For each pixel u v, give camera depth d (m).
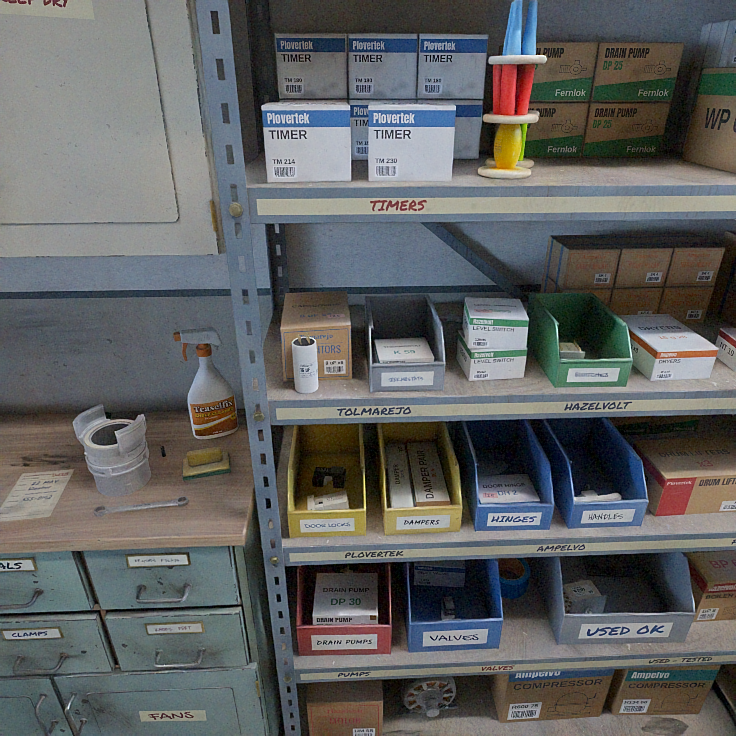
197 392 1.242
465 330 0.985
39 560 1.048
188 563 1.067
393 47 0.927
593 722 1.500
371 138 0.774
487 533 1.097
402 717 1.511
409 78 0.950
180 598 1.065
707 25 1.023
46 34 0.788
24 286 1.262
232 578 1.093
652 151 1.041
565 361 0.925
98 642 1.160
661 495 1.114
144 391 1.401
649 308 1.176
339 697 1.379
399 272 1.288
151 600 1.061
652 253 1.119
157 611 1.143
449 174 0.795
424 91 0.961
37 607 1.105
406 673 1.258
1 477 1.172
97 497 1.116
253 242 1.240
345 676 1.253
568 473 1.100
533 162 0.925
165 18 0.788
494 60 0.762
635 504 1.087
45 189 0.883
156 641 1.167
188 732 1.316
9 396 1.389
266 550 1.063
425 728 1.486
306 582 1.413
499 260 1.286
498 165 0.838
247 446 1.272
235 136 0.725
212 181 0.904
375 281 1.295
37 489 1.136
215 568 1.078
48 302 1.282
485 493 1.137
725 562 1.329
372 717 1.398
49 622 1.126
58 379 1.374
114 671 1.217
